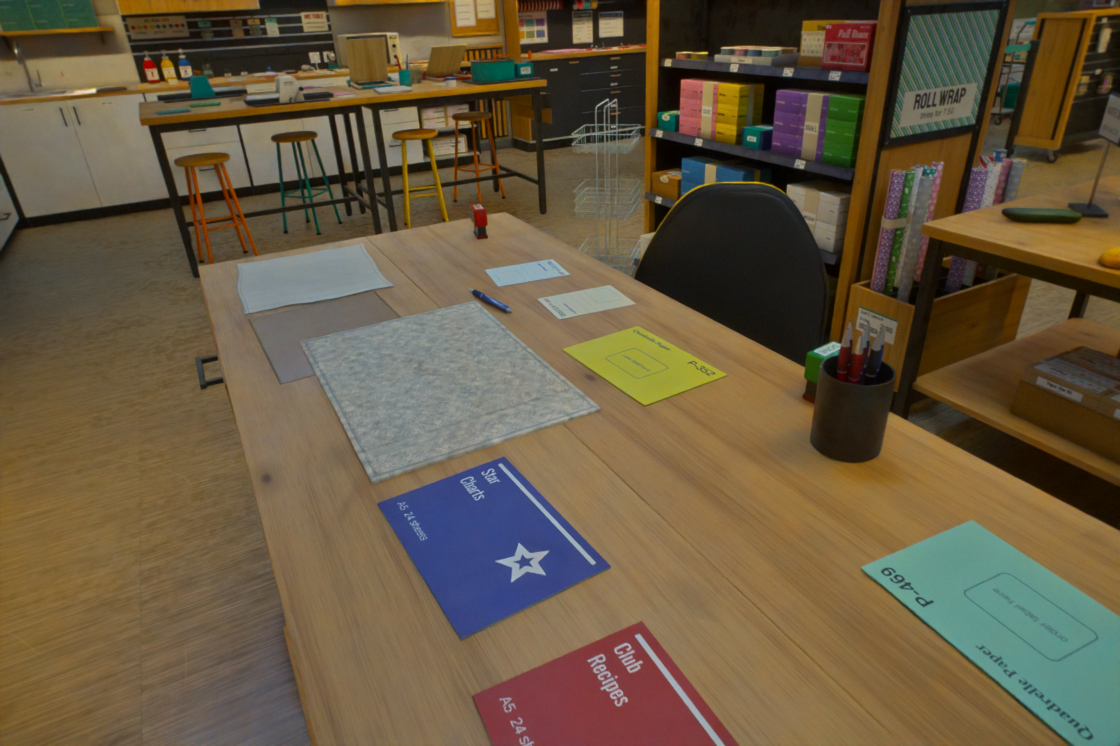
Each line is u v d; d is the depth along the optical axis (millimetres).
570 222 4856
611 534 674
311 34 6168
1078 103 5992
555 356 1018
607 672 533
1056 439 1919
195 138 5543
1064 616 562
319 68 6301
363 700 523
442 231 1607
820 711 500
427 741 492
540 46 7178
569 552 651
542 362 993
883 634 557
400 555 660
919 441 791
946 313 2405
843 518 681
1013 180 2366
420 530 687
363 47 4611
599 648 553
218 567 1953
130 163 5402
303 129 5889
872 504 698
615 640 560
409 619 591
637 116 7565
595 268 1344
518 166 6594
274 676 1624
